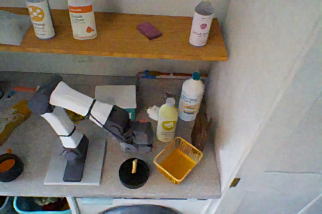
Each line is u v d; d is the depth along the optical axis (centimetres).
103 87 136.8
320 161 96.9
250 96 90.0
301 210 129.9
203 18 99.3
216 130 127.6
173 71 147.8
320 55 61.2
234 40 107.7
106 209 141.4
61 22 114.2
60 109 97.3
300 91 69.6
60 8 120.7
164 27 116.8
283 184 107.8
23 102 134.7
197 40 106.2
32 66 144.6
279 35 72.8
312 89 69.1
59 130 101.6
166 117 116.8
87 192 112.6
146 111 141.9
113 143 128.2
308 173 102.4
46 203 162.6
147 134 91.7
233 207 124.3
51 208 168.0
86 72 147.9
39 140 127.1
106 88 136.5
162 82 151.2
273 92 74.8
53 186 113.4
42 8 96.6
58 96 86.4
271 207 126.8
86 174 116.1
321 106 75.2
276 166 99.0
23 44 103.6
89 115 89.7
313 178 104.5
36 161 120.2
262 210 129.3
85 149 122.6
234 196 115.6
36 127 131.6
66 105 89.2
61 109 97.8
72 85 150.7
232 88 107.6
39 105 89.2
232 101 107.0
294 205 125.6
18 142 125.7
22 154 122.0
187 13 122.8
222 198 117.1
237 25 105.1
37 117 135.4
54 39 106.7
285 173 101.8
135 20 118.8
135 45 107.7
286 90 69.3
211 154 127.7
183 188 116.1
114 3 119.1
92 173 116.5
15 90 143.6
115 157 123.6
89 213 142.8
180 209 140.3
